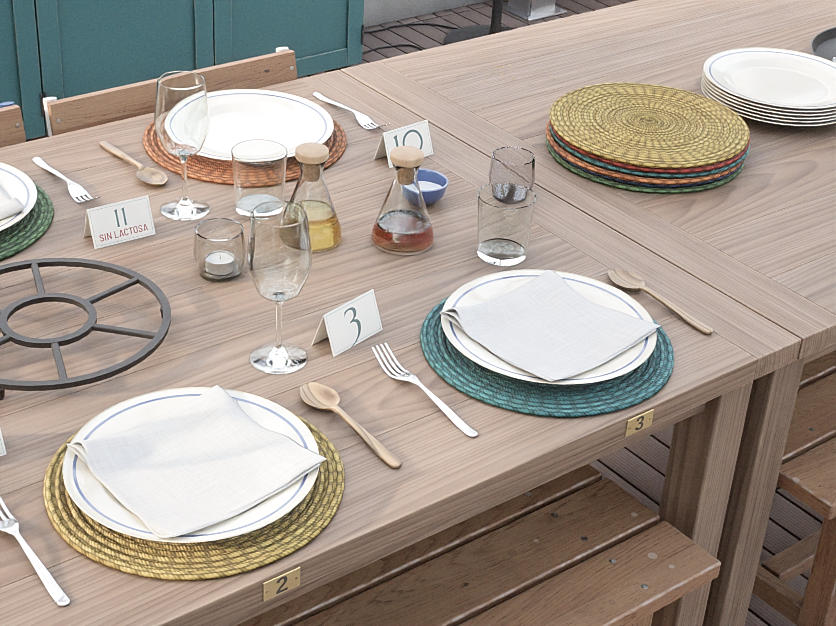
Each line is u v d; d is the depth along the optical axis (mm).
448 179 2244
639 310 1883
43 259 1922
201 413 1636
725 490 2049
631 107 2396
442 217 2136
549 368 1762
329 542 1509
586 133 2294
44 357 1770
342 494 1571
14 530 1481
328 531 1524
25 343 1755
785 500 2831
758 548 2191
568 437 1689
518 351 1802
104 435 1600
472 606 1875
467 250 2055
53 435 1638
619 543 1998
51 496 1535
